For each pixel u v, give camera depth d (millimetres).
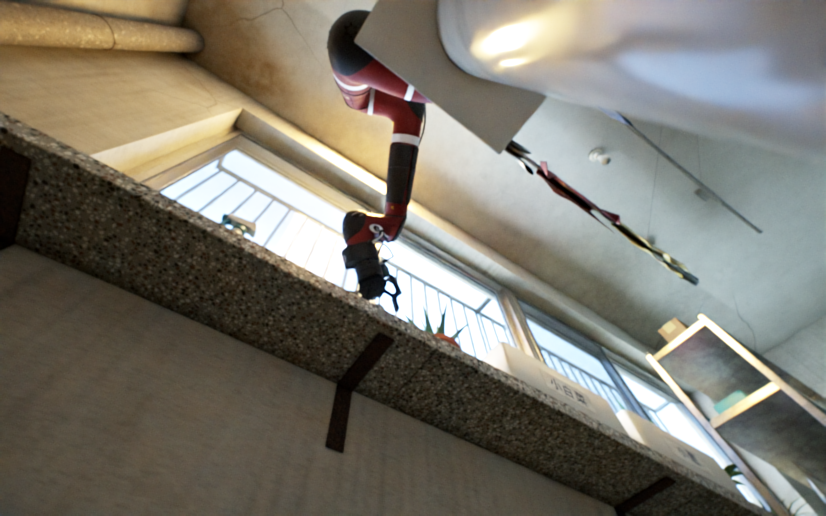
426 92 475
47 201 653
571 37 117
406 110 1107
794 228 2558
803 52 55
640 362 2790
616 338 2681
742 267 2700
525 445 972
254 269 719
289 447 686
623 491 1066
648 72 92
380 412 875
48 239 687
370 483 722
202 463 587
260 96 2147
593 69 118
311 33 2002
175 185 1285
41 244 691
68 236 684
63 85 1175
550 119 2216
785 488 2288
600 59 109
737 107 76
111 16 1520
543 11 127
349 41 676
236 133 1905
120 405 586
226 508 561
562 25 118
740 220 2528
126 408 587
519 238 2582
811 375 2792
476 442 965
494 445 971
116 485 512
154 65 1707
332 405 813
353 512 661
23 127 623
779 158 2335
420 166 2344
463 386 870
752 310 2879
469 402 895
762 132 80
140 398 609
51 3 1262
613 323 2933
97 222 672
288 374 810
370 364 830
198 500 549
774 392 1314
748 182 2405
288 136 2010
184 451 586
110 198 651
